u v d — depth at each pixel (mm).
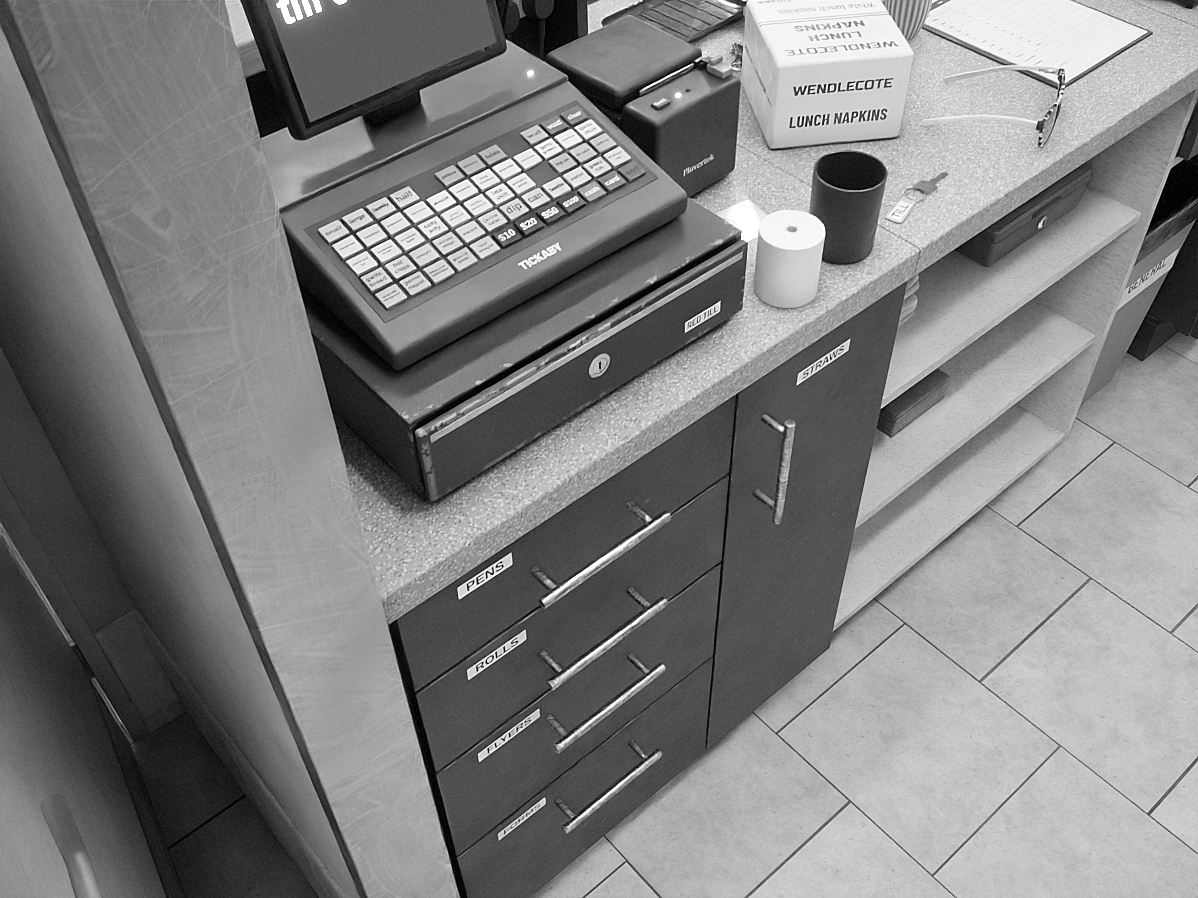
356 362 1085
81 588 1718
